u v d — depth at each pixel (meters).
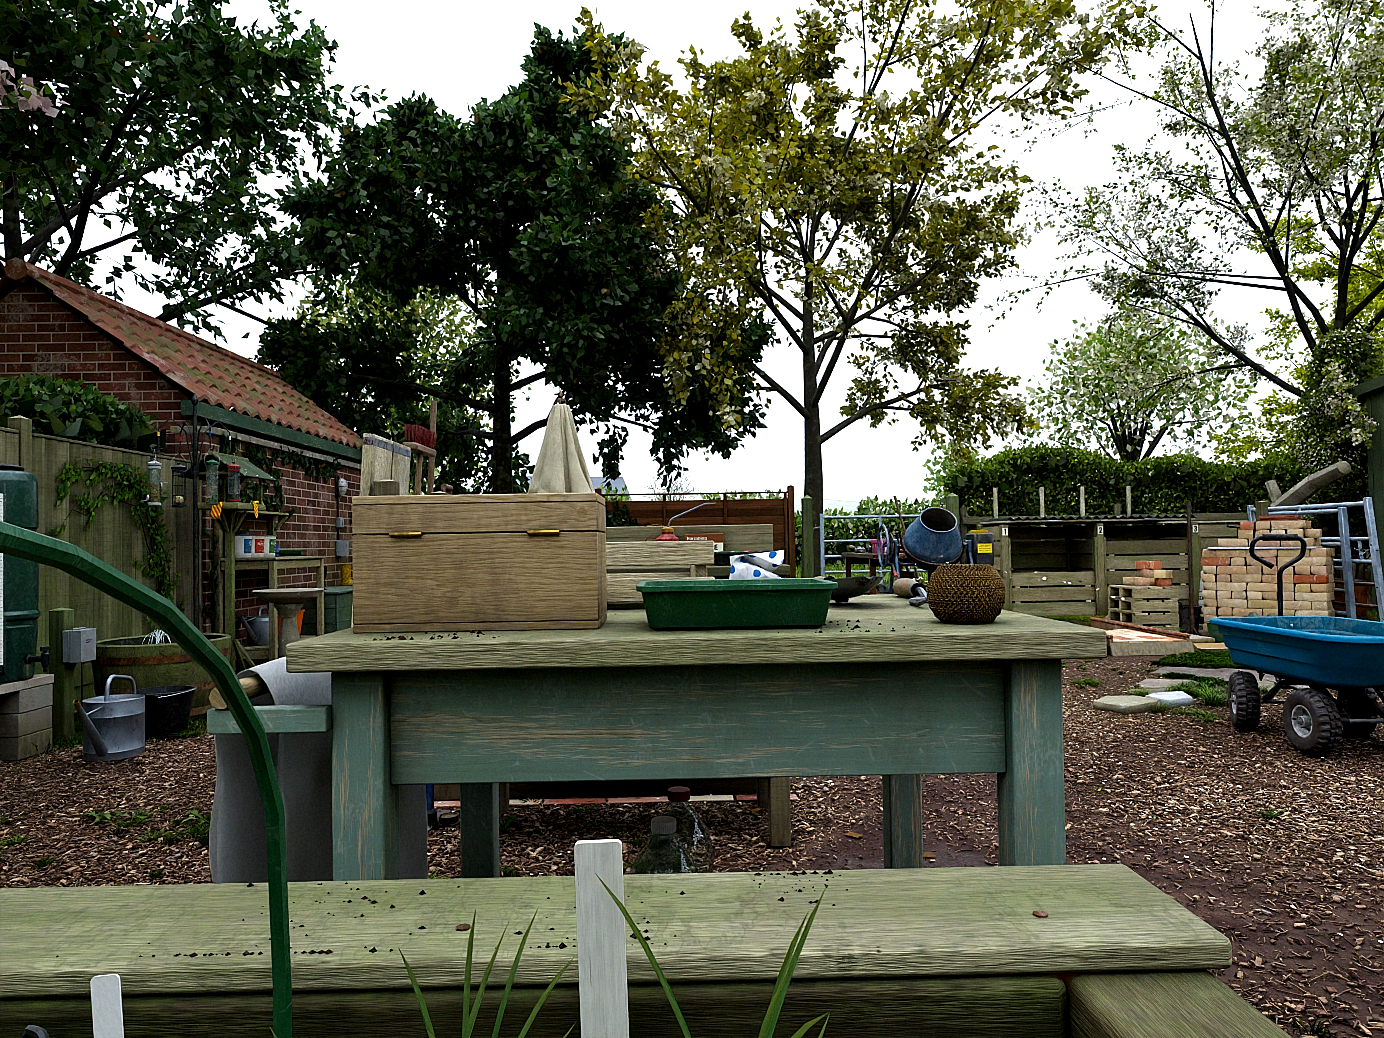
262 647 6.442
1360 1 9.458
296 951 0.593
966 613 0.905
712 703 0.879
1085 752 3.756
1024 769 0.865
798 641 0.835
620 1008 0.535
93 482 5.122
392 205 11.749
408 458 3.578
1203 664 6.112
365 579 0.920
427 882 0.712
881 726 0.882
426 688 0.875
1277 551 7.676
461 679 0.876
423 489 15.291
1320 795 3.061
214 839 0.900
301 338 11.616
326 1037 0.574
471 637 0.860
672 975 0.583
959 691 0.884
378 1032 0.574
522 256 11.306
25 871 2.536
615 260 11.130
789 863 2.518
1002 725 0.884
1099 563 10.120
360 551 0.921
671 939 0.603
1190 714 4.454
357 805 0.854
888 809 1.379
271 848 0.529
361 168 11.261
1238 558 7.856
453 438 14.807
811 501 10.940
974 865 2.467
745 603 0.886
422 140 11.156
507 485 13.194
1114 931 0.604
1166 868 2.432
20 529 0.323
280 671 0.933
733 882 0.702
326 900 0.679
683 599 0.884
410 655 0.829
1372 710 3.852
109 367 6.788
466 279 13.294
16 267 6.673
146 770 3.658
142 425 6.040
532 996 0.579
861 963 0.585
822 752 0.880
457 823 2.881
